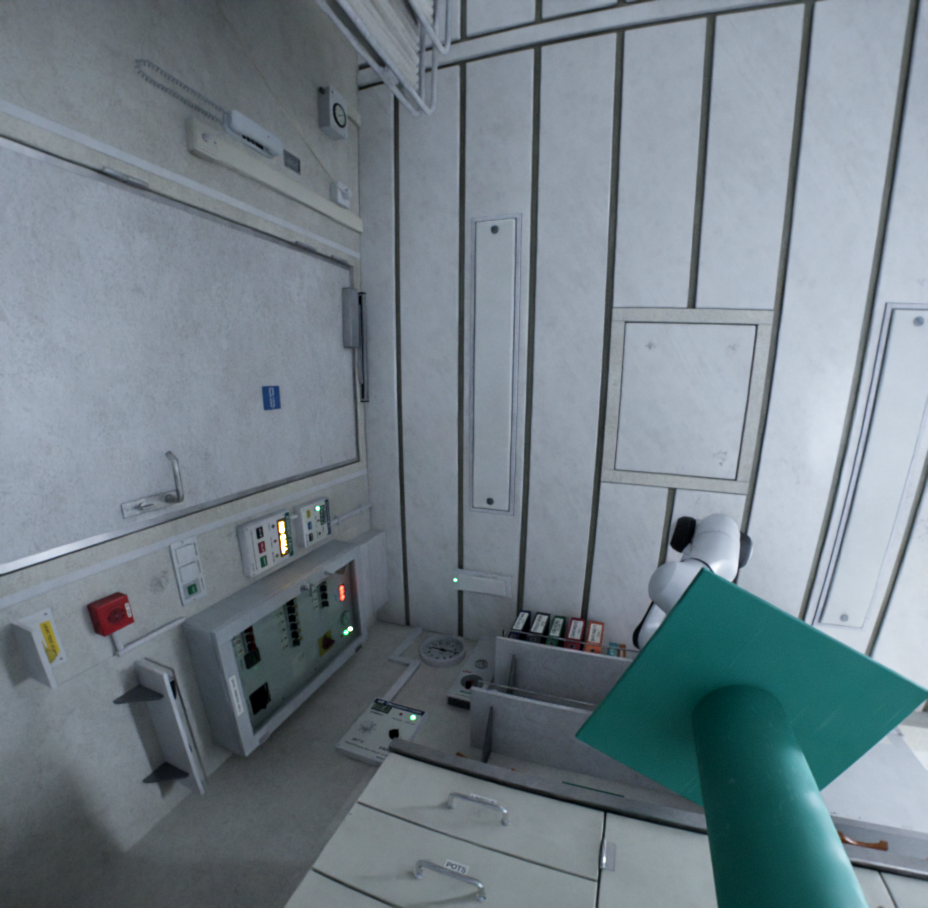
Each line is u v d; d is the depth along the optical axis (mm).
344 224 1741
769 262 1408
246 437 1433
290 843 1165
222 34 1095
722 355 1545
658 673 579
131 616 1056
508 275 1700
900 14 1091
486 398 1870
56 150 790
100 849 1022
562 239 1616
